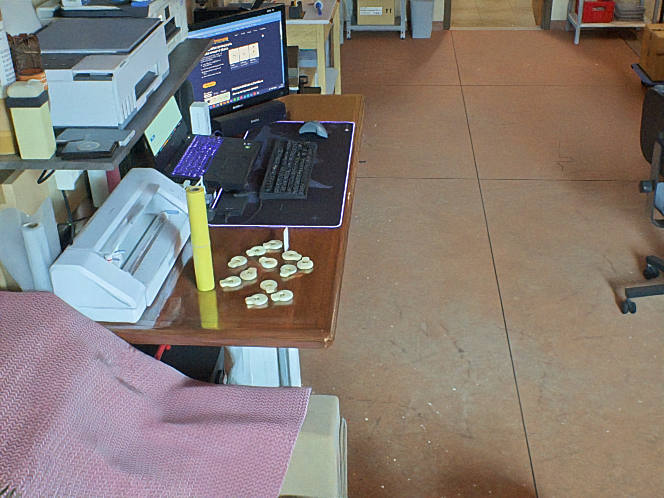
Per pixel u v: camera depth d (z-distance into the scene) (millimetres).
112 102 1811
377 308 3328
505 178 4425
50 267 1896
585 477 2481
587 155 4679
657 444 2599
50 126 1709
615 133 4970
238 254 2194
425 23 6958
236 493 1735
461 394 2838
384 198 4240
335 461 1808
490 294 3402
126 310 1886
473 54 6556
